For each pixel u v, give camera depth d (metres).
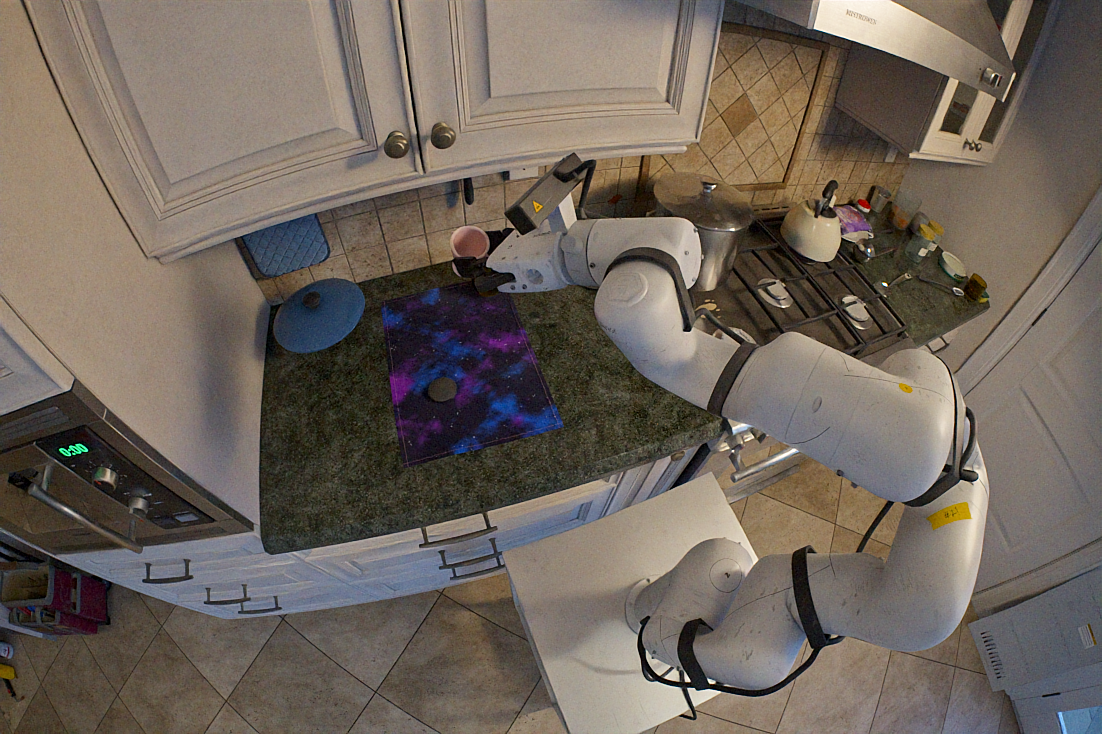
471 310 1.052
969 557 0.190
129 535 0.539
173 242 0.530
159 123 0.397
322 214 0.939
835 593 0.303
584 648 0.662
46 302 0.303
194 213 0.512
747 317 1.038
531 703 1.215
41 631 0.924
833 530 1.508
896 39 0.382
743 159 1.132
